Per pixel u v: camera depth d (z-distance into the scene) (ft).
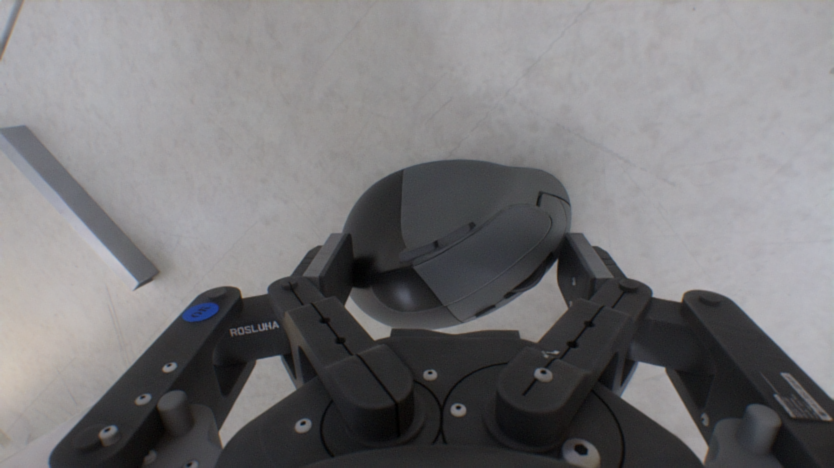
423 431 0.247
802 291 0.533
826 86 0.451
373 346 0.288
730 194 0.520
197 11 0.680
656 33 0.485
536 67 0.541
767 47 0.456
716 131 0.500
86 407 1.375
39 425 1.572
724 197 0.523
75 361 1.281
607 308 0.324
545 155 0.578
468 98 0.585
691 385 0.358
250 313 0.389
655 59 0.494
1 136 0.896
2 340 1.403
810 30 0.439
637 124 0.526
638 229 0.573
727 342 0.308
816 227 0.502
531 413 0.223
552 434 0.231
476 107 0.586
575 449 0.224
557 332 0.298
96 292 1.096
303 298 0.379
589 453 0.221
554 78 0.539
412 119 0.624
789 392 0.262
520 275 0.461
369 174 0.684
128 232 0.956
